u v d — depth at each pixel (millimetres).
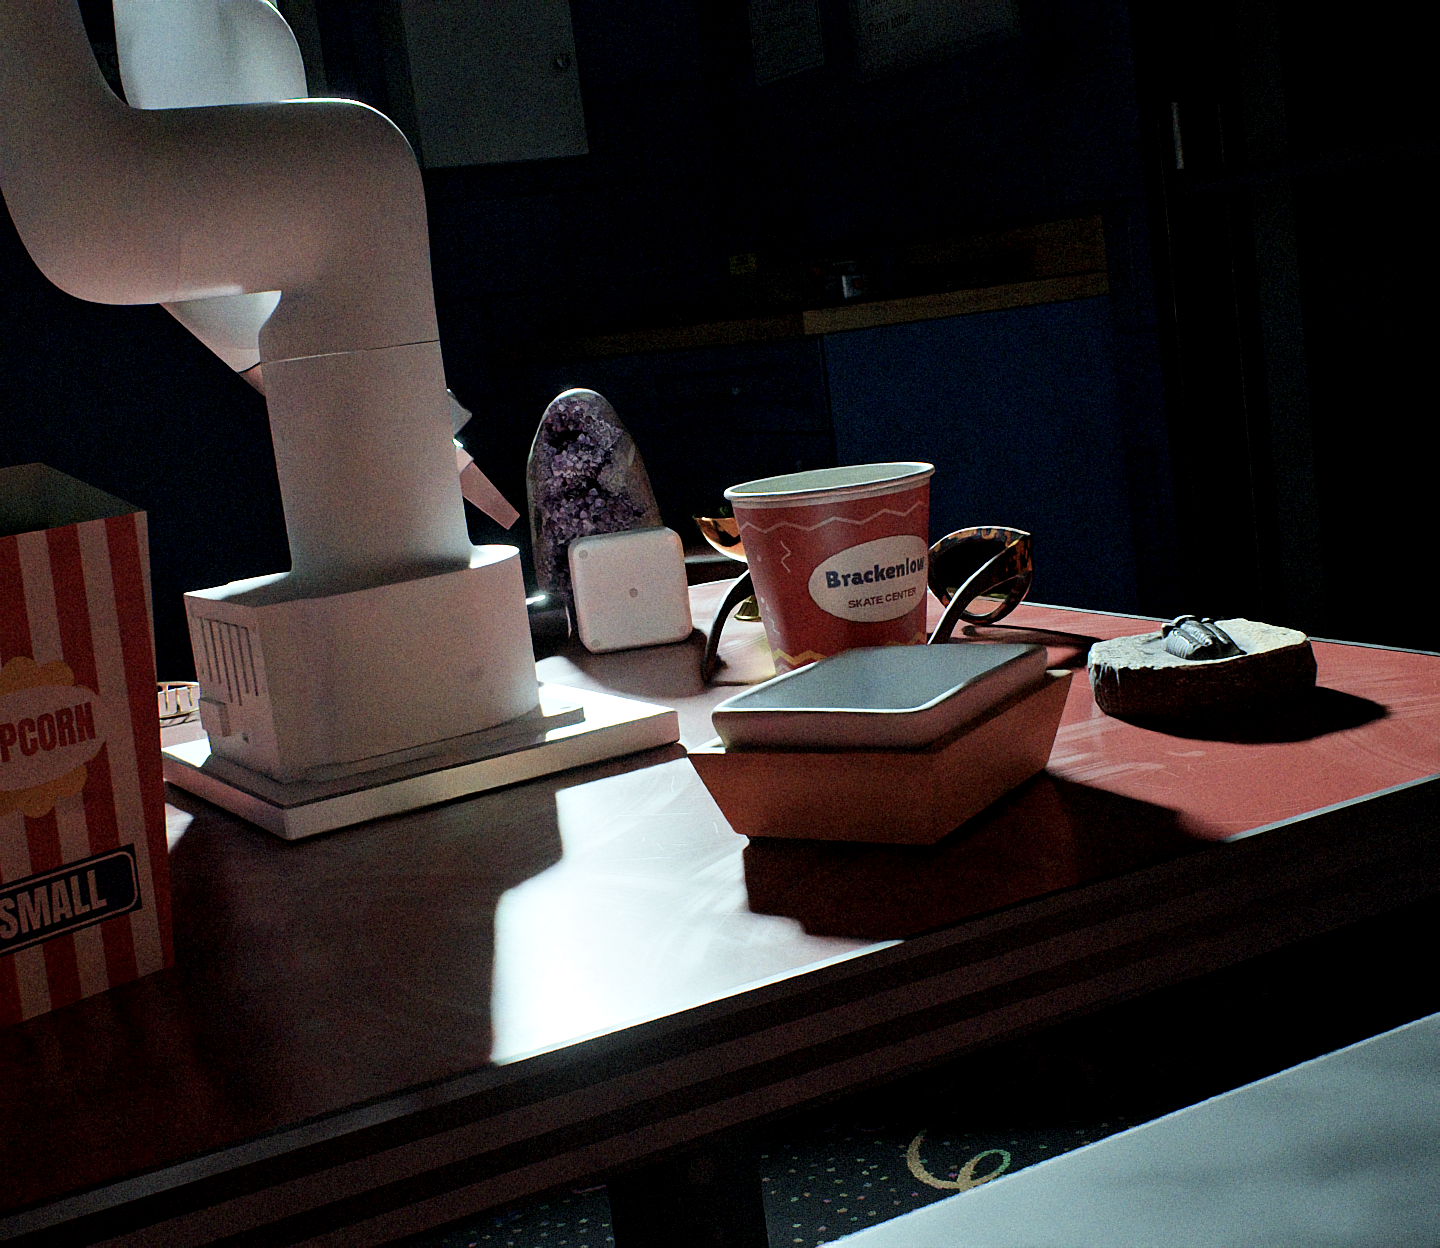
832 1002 556
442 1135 504
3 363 3662
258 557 3908
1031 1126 2166
